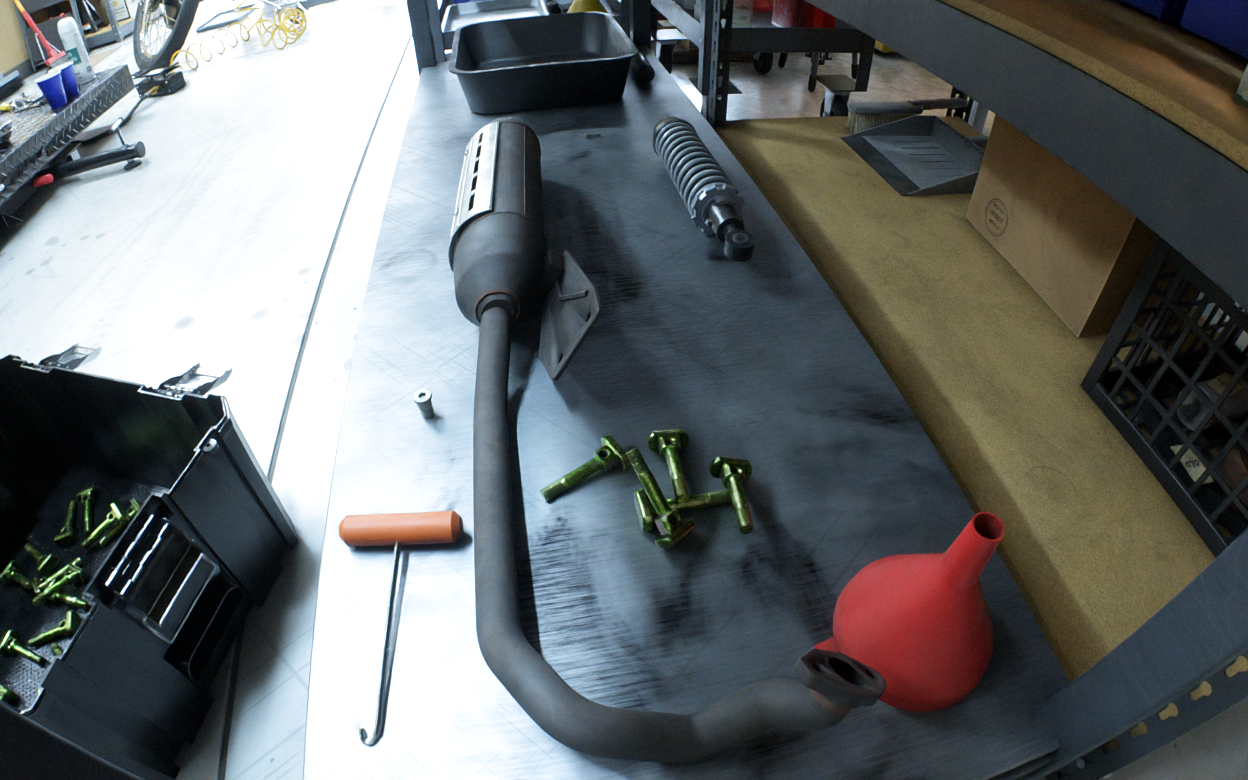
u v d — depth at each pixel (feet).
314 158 4.684
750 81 5.663
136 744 1.413
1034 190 2.610
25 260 3.894
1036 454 2.034
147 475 2.307
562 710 1.029
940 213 3.226
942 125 3.841
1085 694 1.004
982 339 2.477
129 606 1.434
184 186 4.529
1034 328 2.529
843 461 1.629
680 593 1.376
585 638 1.303
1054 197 2.487
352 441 1.701
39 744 0.403
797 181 3.452
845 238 3.021
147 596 1.464
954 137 3.746
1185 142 0.984
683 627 1.318
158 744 1.519
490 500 1.432
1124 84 1.103
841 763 1.095
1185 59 1.317
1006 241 2.877
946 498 1.532
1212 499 1.751
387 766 1.098
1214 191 0.943
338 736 1.134
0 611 1.862
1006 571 1.371
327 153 4.737
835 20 4.265
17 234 4.245
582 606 1.357
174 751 1.586
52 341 3.134
